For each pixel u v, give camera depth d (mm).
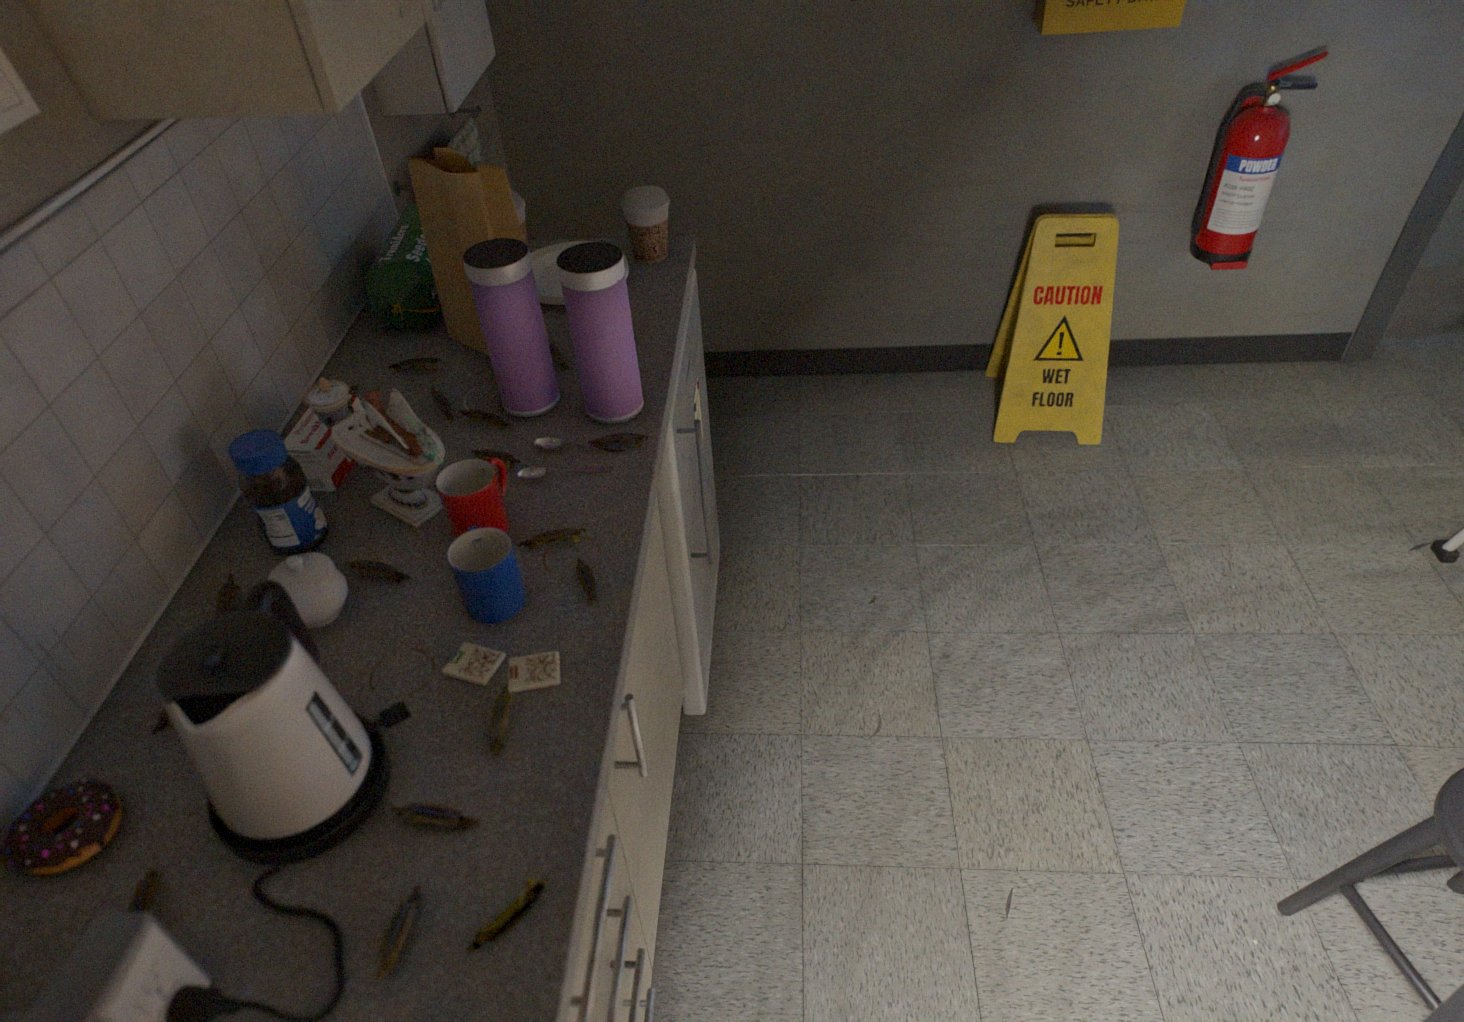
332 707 970
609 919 1276
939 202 2784
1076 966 1740
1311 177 2685
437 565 1298
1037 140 2656
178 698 874
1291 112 2577
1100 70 2530
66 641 1107
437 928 923
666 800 1800
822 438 2936
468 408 1570
